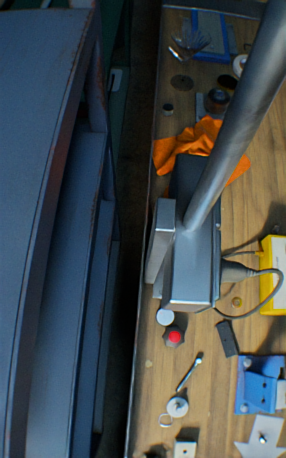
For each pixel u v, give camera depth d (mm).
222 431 569
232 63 926
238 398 588
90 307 930
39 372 519
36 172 299
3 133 315
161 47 942
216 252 365
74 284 578
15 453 224
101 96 585
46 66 351
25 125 319
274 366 611
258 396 516
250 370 609
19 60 356
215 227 364
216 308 642
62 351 535
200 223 342
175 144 801
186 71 904
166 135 816
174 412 568
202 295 339
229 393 599
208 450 554
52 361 528
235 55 936
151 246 408
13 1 1166
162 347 634
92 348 888
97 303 935
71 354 533
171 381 609
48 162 304
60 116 324
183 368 619
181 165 394
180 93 870
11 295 257
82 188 647
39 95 334
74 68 350
